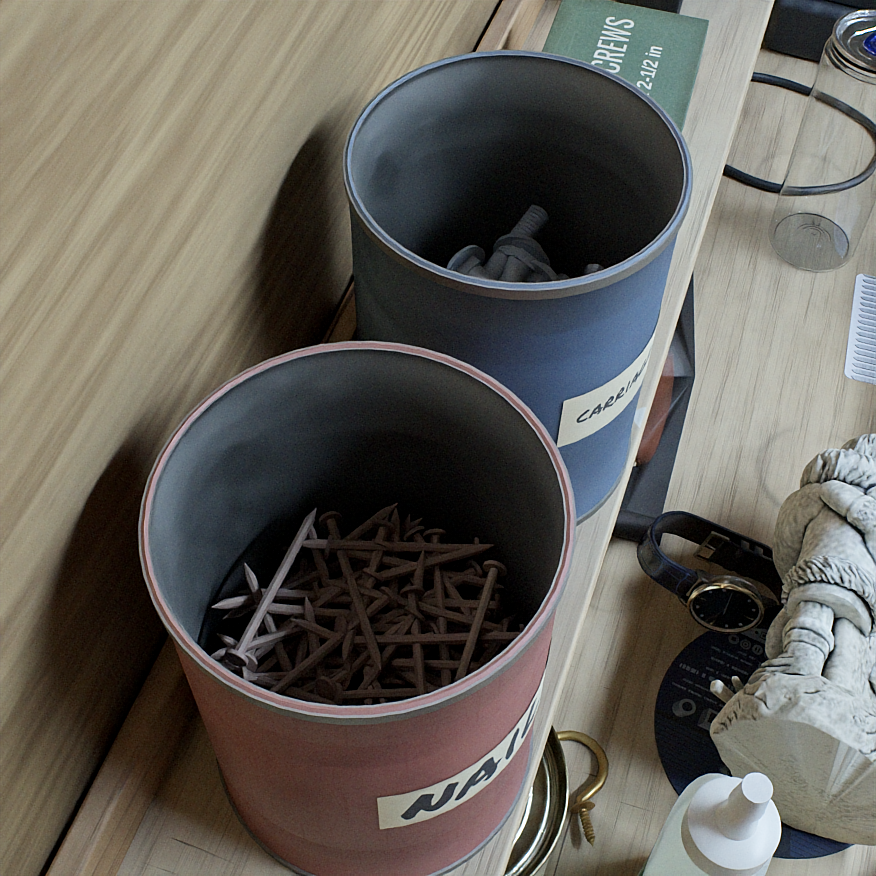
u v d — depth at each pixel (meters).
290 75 0.348
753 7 0.608
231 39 0.304
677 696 0.609
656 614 0.636
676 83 0.499
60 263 0.256
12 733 0.295
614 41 0.515
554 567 0.291
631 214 0.398
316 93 0.372
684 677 0.614
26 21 0.219
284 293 0.396
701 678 0.614
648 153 0.374
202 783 0.377
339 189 0.420
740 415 0.711
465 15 0.513
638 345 0.369
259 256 0.366
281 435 0.326
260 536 0.356
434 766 0.288
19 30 0.218
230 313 0.356
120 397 0.302
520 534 0.332
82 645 0.321
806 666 0.522
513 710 0.295
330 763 0.280
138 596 0.349
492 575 0.331
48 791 0.325
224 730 0.294
